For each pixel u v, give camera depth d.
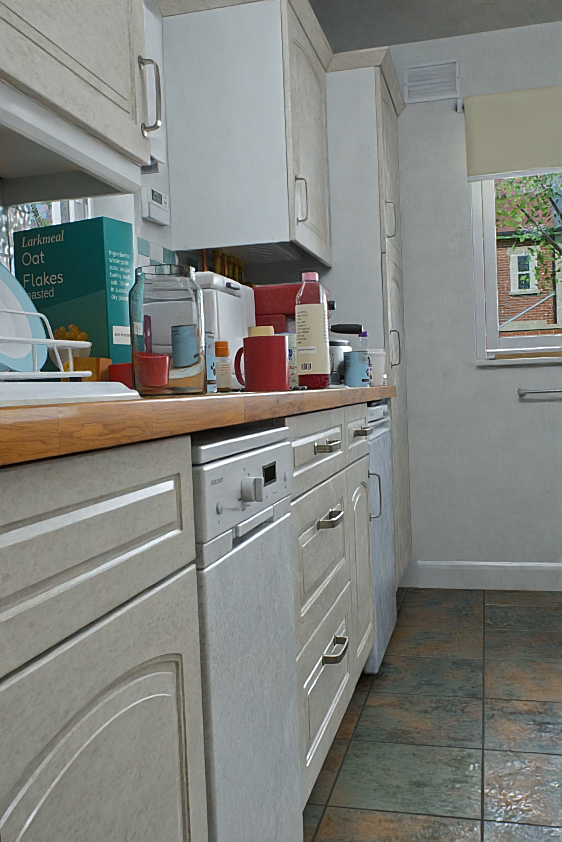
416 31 3.384
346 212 2.978
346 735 2.096
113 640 0.743
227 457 1.082
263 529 1.235
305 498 1.534
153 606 0.833
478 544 3.520
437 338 3.523
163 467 0.869
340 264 2.992
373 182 2.948
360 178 2.959
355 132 2.956
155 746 0.827
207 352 1.385
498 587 3.492
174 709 0.888
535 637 2.829
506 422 3.467
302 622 1.480
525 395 3.442
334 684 1.757
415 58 3.492
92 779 0.697
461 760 1.933
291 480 1.430
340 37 3.413
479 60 3.426
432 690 2.380
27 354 0.835
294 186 2.412
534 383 3.430
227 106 2.444
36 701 0.616
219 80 2.446
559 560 3.438
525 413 3.445
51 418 0.611
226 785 1.021
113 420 0.712
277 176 2.415
